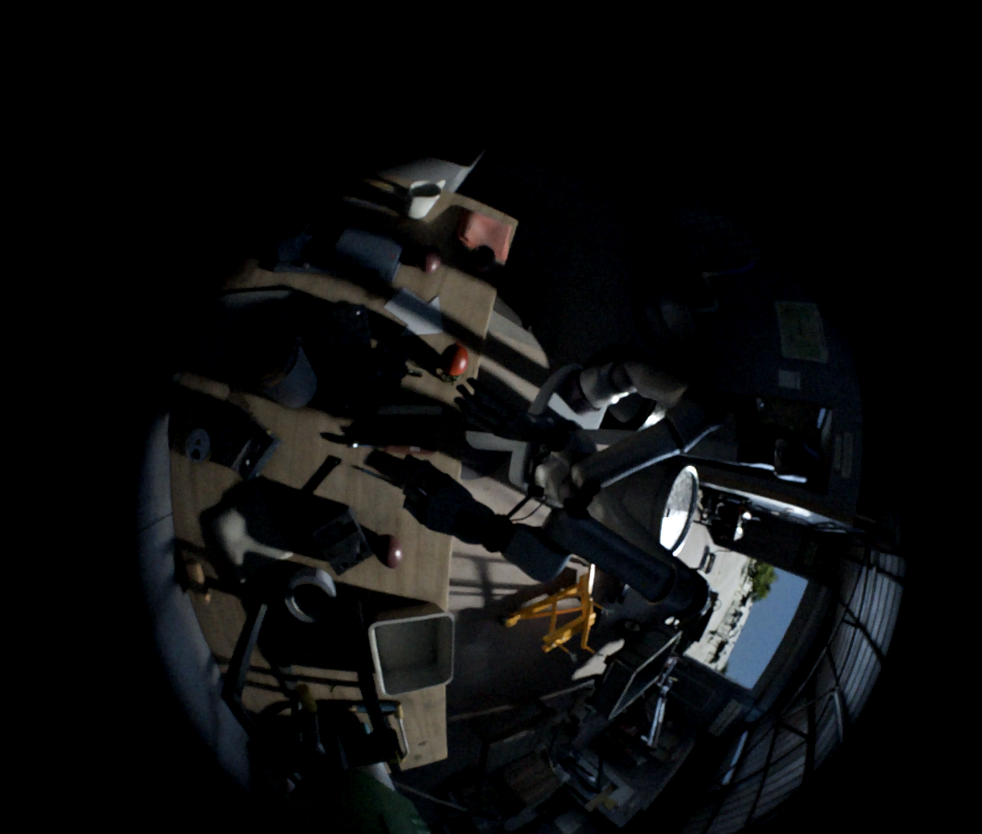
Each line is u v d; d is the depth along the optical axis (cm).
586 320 164.5
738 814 159.3
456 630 180.5
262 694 36.6
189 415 17.7
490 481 162.6
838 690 147.4
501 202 87.2
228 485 27.7
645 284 189.9
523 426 43.4
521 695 258.8
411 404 45.6
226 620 30.4
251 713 33.9
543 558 38.5
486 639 200.6
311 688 45.8
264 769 26.7
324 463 39.2
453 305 42.1
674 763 463.7
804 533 402.7
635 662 265.4
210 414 21.2
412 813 18.3
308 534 40.5
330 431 38.1
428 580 59.3
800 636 359.9
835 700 150.3
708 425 36.9
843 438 113.9
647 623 328.4
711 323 192.6
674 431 38.4
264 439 27.5
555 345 157.0
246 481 27.2
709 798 287.9
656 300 168.3
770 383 174.8
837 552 314.9
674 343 204.2
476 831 286.7
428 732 73.7
